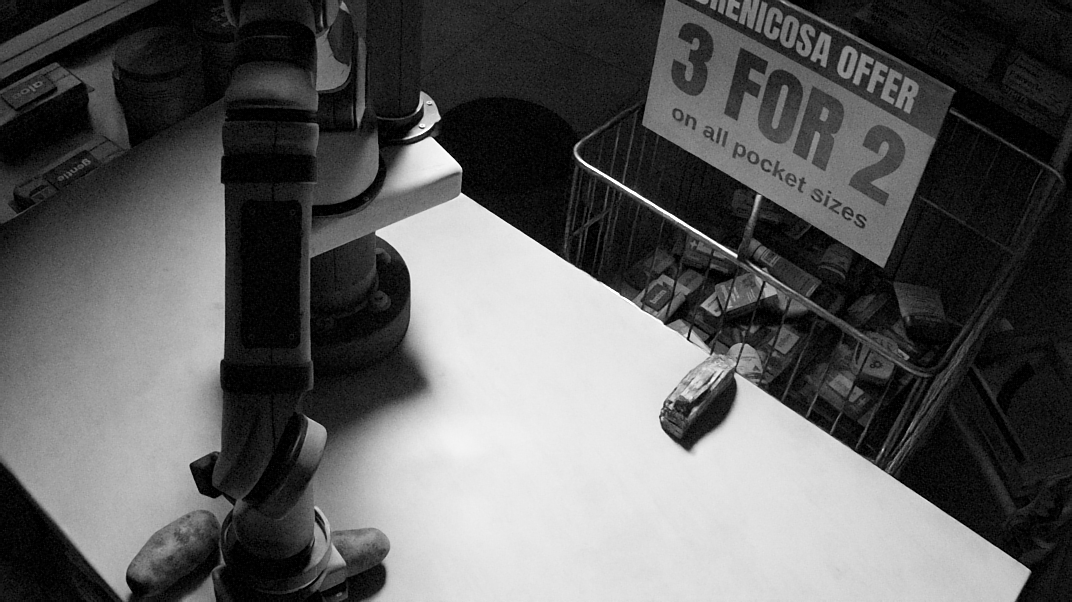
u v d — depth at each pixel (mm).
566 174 1865
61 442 980
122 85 1495
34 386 1021
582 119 2671
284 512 600
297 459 593
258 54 579
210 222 1207
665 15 1102
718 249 1226
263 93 573
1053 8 2509
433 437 1037
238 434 591
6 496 1324
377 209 986
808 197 1104
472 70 2771
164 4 1624
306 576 646
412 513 976
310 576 649
